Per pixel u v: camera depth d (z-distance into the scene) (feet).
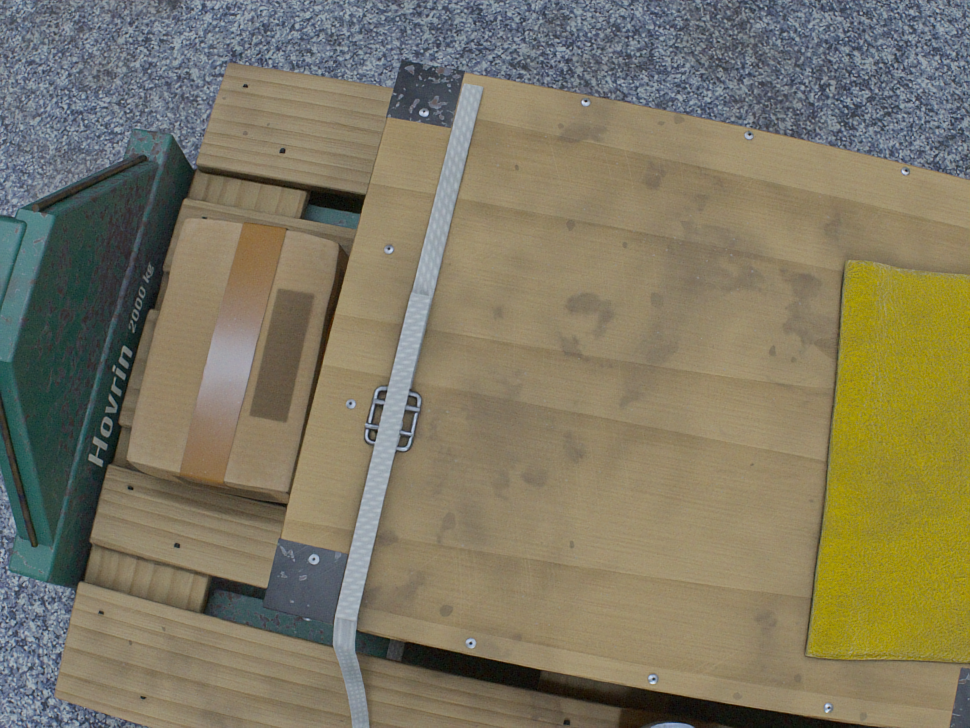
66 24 5.492
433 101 3.383
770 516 3.077
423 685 4.252
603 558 3.060
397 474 3.123
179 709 4.236
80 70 5.423
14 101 5.393
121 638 4.304
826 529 3.038
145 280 4.652
